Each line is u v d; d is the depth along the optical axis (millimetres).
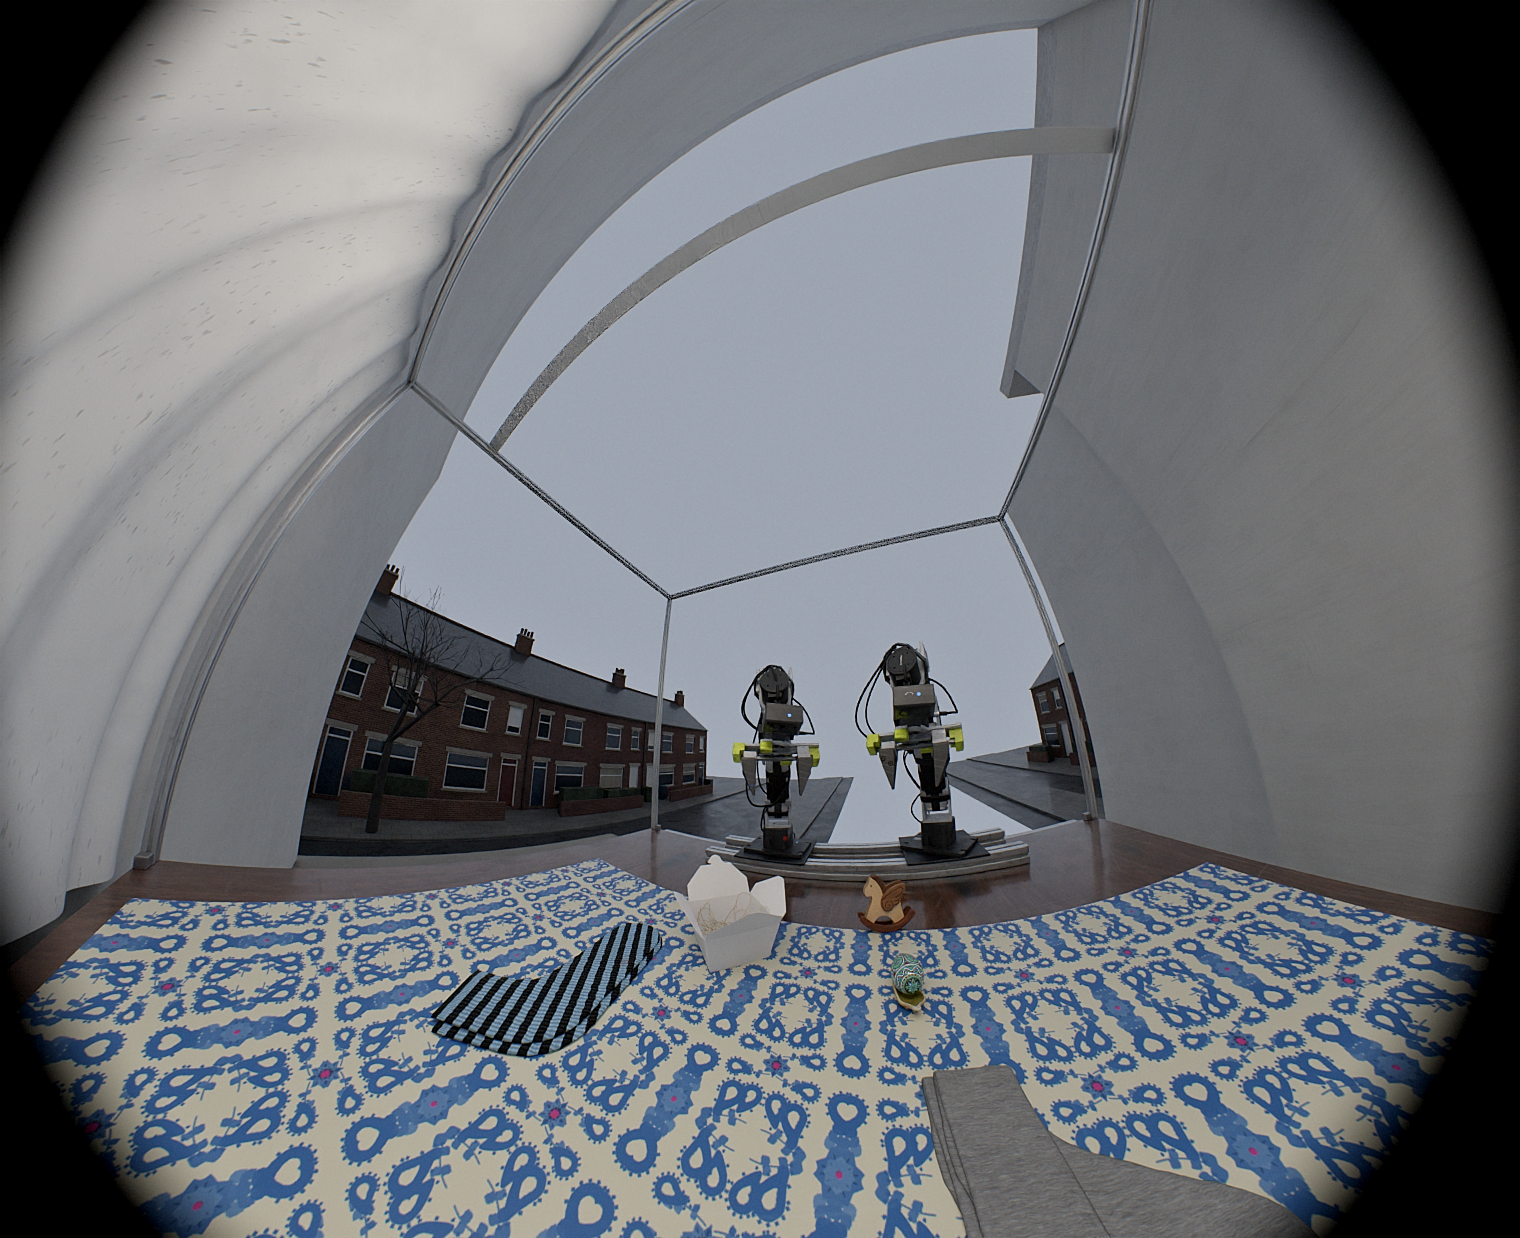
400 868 239
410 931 145
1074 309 227
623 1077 96
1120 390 397
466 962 152
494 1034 89
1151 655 611
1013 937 193
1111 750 837
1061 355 309
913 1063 95
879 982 206
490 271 358
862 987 205
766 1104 84
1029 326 667
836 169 182
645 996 198
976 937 224
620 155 287
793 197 224
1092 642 1029
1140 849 186
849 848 638
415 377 333
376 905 143
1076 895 198
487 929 220
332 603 503
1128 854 197
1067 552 1174
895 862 492
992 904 279
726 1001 203
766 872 597
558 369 447
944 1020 127
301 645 342
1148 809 524
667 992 210
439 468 1334
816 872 555
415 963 112
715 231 272
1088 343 440
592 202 414
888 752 377
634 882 499
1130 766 686
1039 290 521
